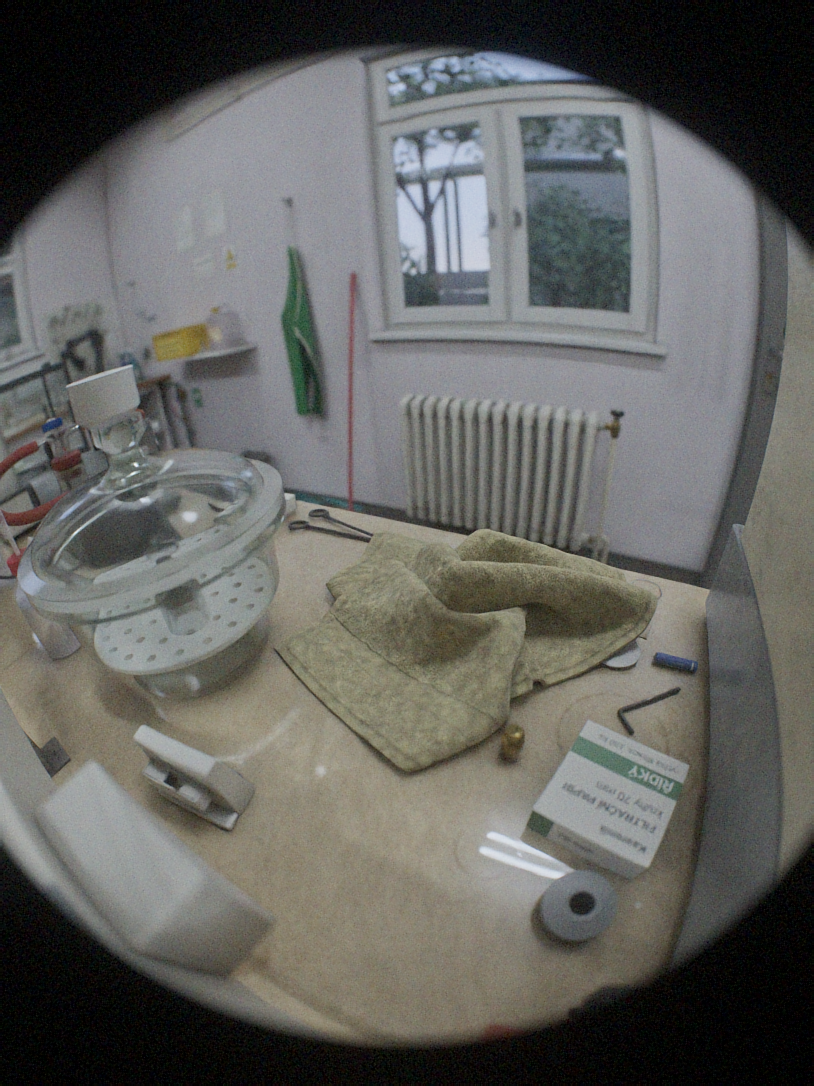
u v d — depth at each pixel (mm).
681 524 1591
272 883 215
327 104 1270
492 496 1761
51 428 439
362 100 1220
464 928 188
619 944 160
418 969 167
